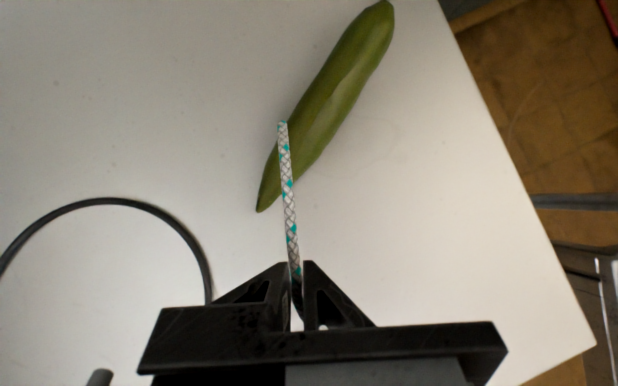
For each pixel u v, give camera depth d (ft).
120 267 0.750
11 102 0.741
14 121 0.741
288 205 0.382
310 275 0.394
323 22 0.780
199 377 0.252
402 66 0.789
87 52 0.751
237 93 0.768
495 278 0.796
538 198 2.922
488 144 0.798
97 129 0.750
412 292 0.785
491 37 3.729
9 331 0.735
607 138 3.789
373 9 0.659
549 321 0.802
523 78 3.743
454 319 0.789
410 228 0.786
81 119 0.749
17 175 0.740
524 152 3.735
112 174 0.751
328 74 0.662
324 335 0.239
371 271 0.780
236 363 0.226
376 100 0.785
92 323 0.745
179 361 0.231
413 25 0.792
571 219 3.756
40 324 0.739
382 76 0.786
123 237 0.751
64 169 0.745
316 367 0.228
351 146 0.781
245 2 0.771
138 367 0.230
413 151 0.788
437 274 0.788
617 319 0.948
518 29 3.746
